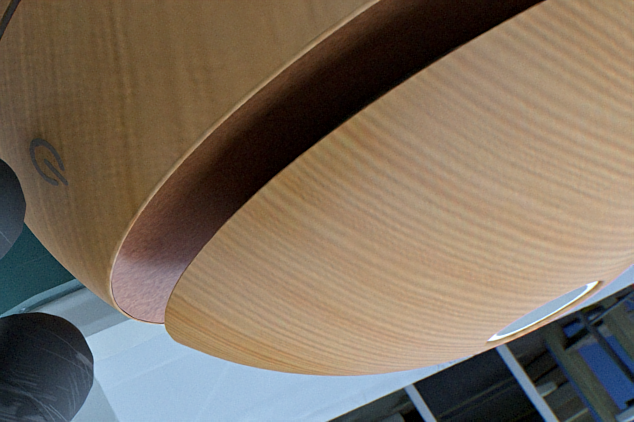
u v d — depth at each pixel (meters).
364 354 0.140
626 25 0.113
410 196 0.118
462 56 0.112
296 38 0.113
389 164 0.116
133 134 0.124
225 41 0.115
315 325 0.134
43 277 0.228
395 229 0.121
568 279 0.132
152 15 0.118
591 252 0.129
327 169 0.118
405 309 0.130
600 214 0.124
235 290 0.132
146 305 0.161
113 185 0.130
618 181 0.122
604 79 0.115
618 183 0.122
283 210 0.121
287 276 0.127
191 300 0.137
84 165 0.131
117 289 0.149
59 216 0.141
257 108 0.121
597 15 0.112
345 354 0.140
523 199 0.120
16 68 0.133
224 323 0.139
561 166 0.118
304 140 0.136
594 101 0.115
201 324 0.142
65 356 0.134
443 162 0.116
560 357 5.875
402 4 0.115
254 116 0.122
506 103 0.114
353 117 0.114
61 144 0.132
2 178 0.131
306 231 0.122
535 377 7.639
